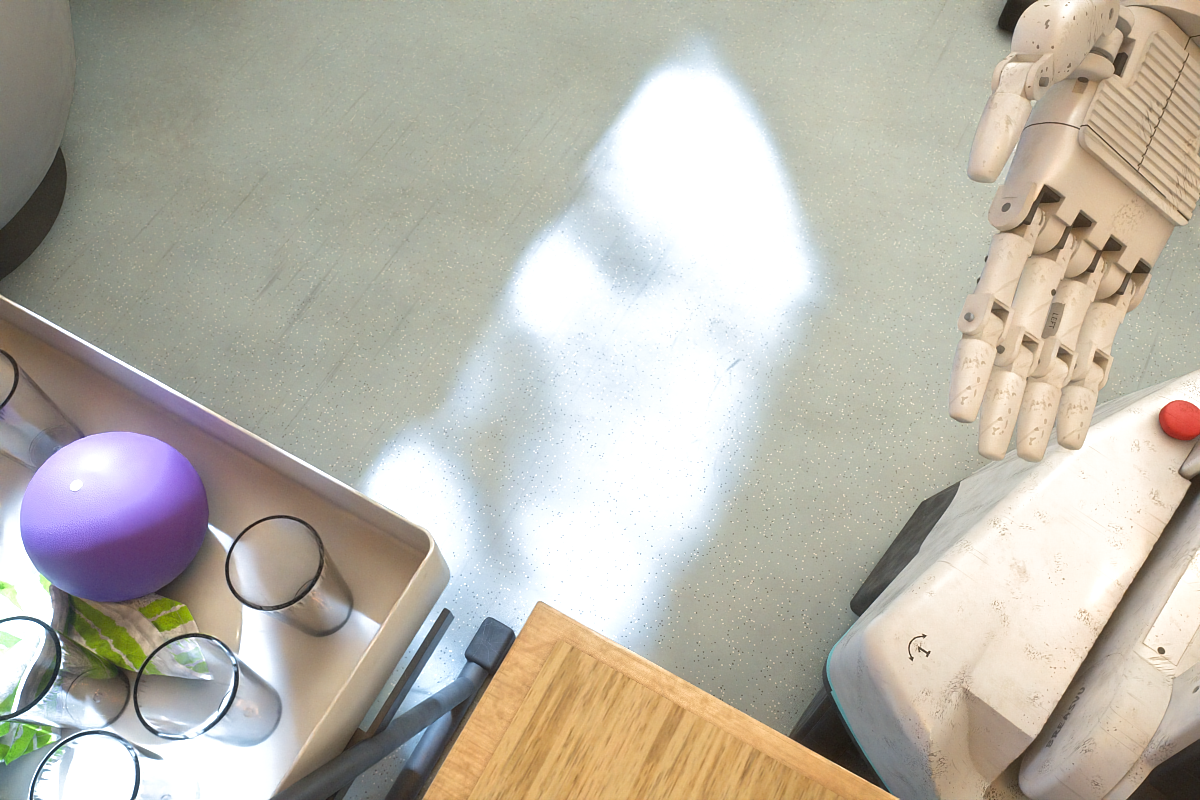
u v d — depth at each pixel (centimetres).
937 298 146.1
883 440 135.9
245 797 90.7
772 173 156.8
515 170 157.4
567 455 135.3
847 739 102.3
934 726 83.1
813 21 171.5
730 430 136.8
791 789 47.1
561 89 165.0
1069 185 35.8
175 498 91.1
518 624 125.0
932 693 84.2
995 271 35.8
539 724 48.6
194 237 152.1
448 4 174.1
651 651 123.3
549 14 172.8
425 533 90.9
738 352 142.3
